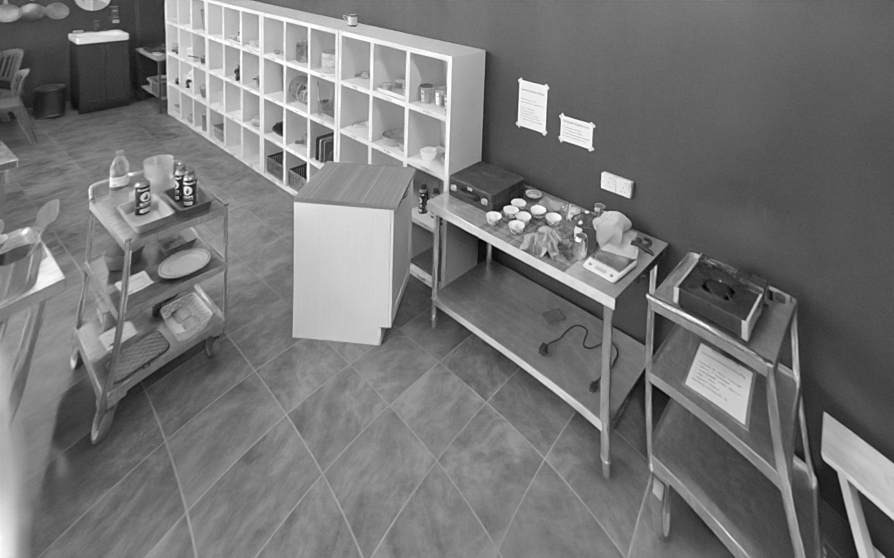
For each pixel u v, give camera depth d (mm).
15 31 6450
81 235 4116
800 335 2416
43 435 2773
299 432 2573
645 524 2348
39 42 6594
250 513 2349
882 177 2175
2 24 6378
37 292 2382
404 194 3103
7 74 6304
